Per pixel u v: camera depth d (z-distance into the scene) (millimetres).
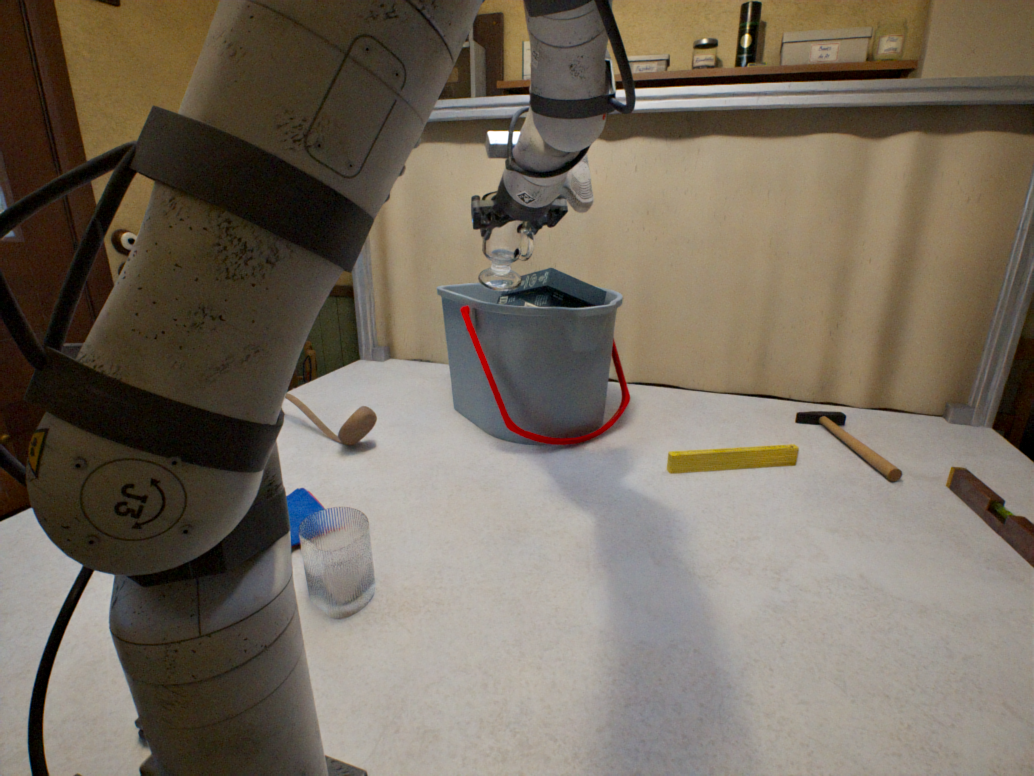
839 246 1115
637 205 1215
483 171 1307
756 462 905
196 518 227
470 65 1645
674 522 753
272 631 287
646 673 508
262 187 197
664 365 1323
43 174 1415
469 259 1387
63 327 204
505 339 929
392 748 434
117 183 202
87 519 210
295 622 312
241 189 195
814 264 1139
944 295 1073
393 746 436
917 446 994
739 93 1047
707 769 418
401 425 1076
